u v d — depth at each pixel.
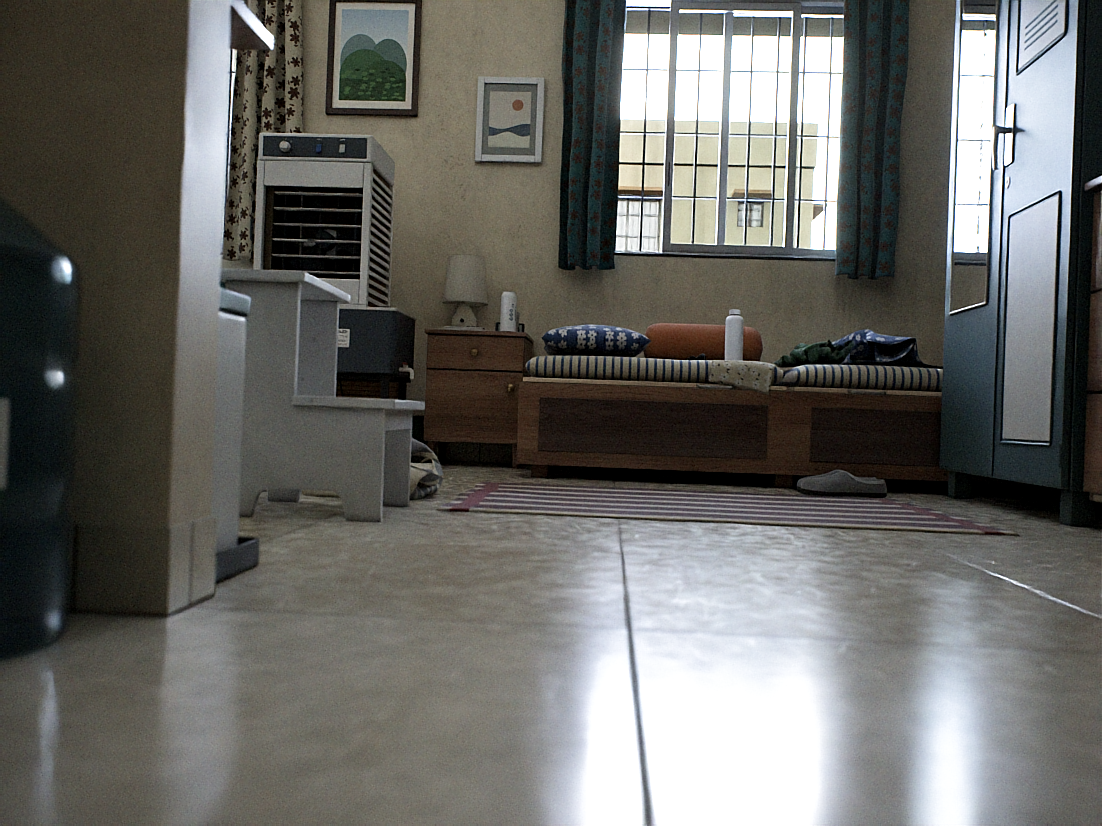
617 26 4.346
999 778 0.659
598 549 1.705
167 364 1.056
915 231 4.304
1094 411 2.356
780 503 2.767
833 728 0.753
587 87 4.334
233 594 1.187
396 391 4.305
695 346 3.995
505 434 4.008
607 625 1.091
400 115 4.419
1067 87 2.481
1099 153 2.433
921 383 3.411
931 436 3.388
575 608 1.180
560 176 4.301
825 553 1.765
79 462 1.061
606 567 1.507
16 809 0.551
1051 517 2.684
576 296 4.385
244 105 4.344
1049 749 0.723
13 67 1.067
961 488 3.260
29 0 1.066
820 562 1.648
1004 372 2.809
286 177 3.748
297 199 4.066
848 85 4.201
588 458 3.457
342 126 4.447
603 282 4.378
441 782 0.614
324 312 2.320
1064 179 2.478
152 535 1.051
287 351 1.989
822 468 3.412
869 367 3.438
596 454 3.455
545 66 4.398
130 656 0.885
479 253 4.410
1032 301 2.635
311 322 2.320
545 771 0.640
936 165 4.301
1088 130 2.435
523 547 1.694
